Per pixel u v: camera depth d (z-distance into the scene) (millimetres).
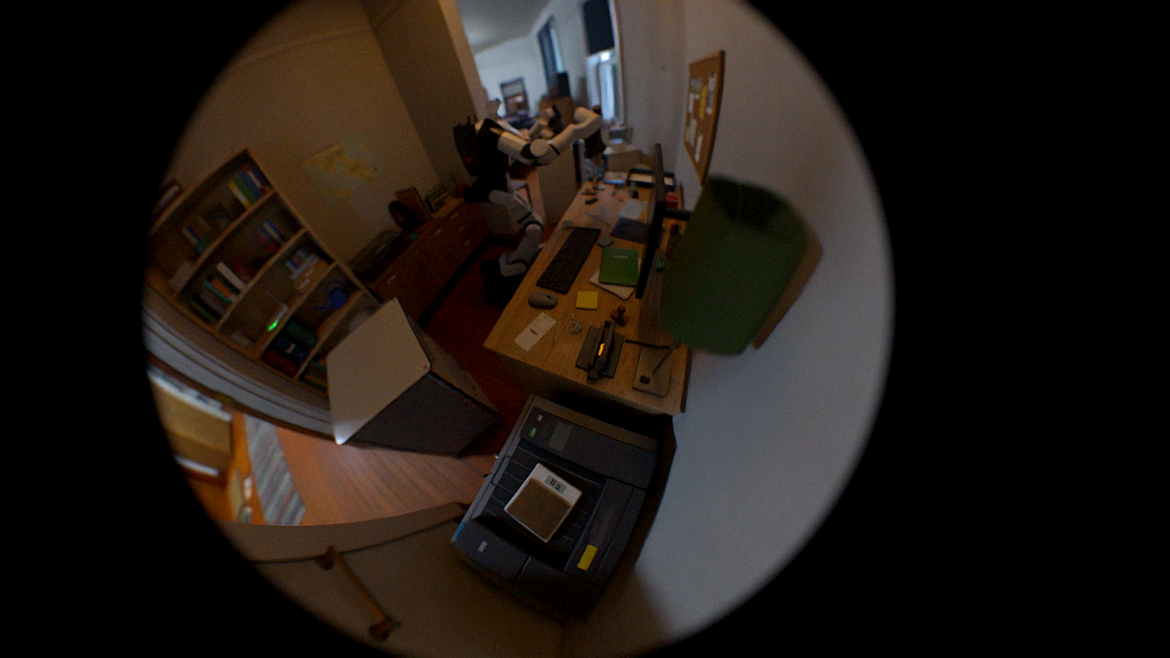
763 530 88
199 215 450
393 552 410
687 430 408
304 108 805
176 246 388
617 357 603
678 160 1283
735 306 186
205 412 1270
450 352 1682
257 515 832
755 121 247
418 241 1551
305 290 1042
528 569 303
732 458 210
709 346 239
